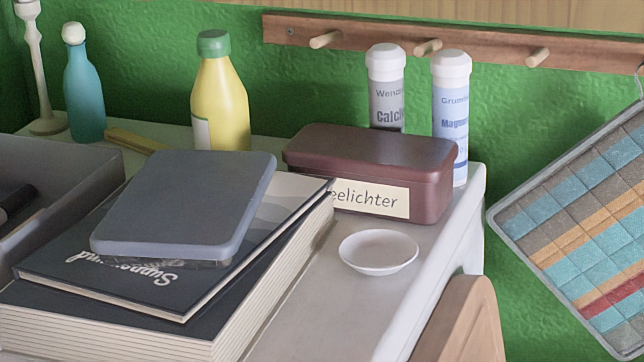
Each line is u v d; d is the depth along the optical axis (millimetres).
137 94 1089
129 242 673
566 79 903
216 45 869
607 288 915
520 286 1016
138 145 980
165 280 670
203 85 883
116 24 1059
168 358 646
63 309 665
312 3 589
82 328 660
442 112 860
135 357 656
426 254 789
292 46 993
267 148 982
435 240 808
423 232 820
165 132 1028
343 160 826
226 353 654
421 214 822
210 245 665
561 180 886
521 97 927
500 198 981
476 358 830
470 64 847
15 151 895
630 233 883
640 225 876
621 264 899
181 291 657
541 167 950
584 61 874
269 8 984
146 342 647
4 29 1093
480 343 842
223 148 900
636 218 875
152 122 1055
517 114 936
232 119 891
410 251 775
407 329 735
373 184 827
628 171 859
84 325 659
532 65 829
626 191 867
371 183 827
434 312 801
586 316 937
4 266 722
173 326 642
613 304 919
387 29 929
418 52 862
